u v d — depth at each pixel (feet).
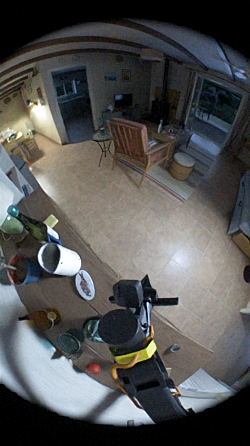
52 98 4.567
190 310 3.386
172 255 4.398
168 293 3.761
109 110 7.898
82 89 11.120
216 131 11.823
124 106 8.588
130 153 5.024
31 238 1.751
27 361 0.392
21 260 1.307
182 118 9.345
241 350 1.684
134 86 7.578
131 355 0.348
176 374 0.723
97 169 6.566
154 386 0.190
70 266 1.310
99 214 5.209
